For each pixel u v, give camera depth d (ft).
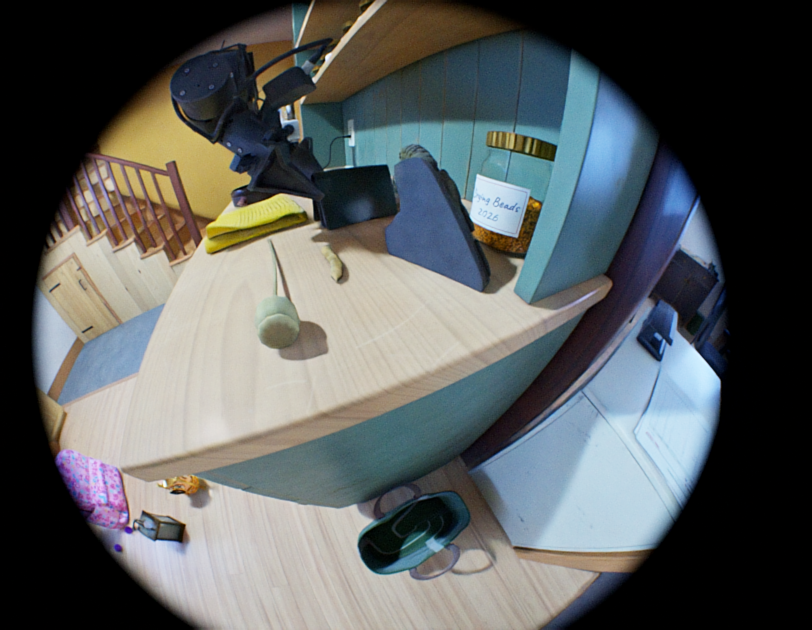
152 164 4.449
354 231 0.843
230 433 0.305
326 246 0.693
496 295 0.543
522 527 1.700
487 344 0.434
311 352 0.423
